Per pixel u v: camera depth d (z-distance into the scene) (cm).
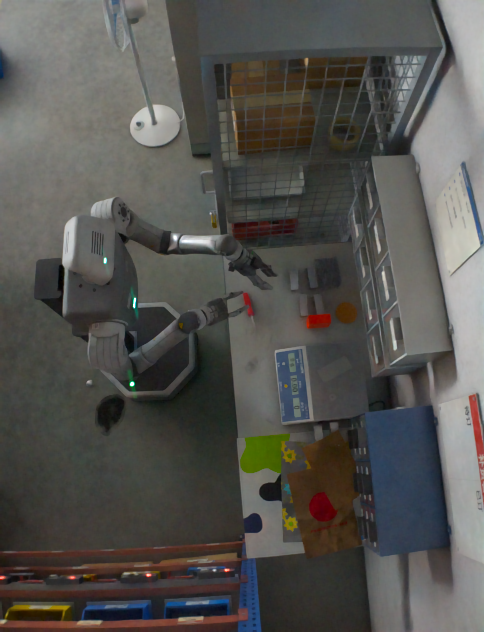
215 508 267.2
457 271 126.9
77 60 341.6
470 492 125.0
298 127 143.2
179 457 274.1
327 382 187.9
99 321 154.7
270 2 115.7
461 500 130.9
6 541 262.7
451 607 140.3
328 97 171.5
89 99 332.4
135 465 273.2
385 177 146.0
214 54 111.6
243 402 196.7
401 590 192.8
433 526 142.7
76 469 272.7
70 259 130.3
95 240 134.4
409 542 141.7
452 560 139.7
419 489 145.5
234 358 201.0
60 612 161.6
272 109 152.9
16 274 301.3
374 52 113.7
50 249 305.0
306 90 154.6
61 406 281.4
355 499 187.0
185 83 254.2
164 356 261.6
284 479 189.1
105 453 274.9
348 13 114.7
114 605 161.5
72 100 332.6
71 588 166.7
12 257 304.2
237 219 203.6
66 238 133.6
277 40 112.5
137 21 237.0
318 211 204.2
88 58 341.8
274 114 152.5
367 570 253.5
